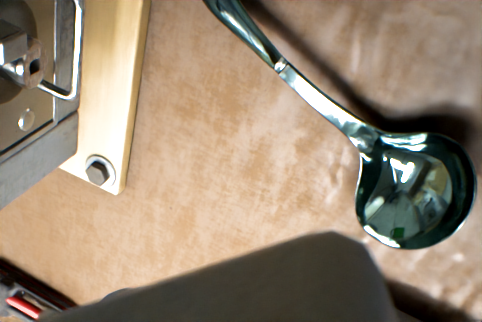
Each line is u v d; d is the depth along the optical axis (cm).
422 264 32.2
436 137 26.3
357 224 32.3
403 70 26.5
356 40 26.5
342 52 27.0
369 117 28.3
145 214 38.1
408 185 29.4
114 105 32.3
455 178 27.5
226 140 32.2
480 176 28.0
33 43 24.4
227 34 28.6
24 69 24.5
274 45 28.0
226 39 28.8
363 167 28.7
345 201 31.7
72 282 45.7
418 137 26.9
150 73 31.6
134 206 38.0
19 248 45.6
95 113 33.2
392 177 29.5
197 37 29.3
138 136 34.4
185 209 36.5
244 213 34.8
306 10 26.5
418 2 24.7
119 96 31.9
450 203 28.0
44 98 29.6
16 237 44.9
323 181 31.4
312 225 33.5
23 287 46.4
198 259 38.7
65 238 42.7
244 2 27.4
